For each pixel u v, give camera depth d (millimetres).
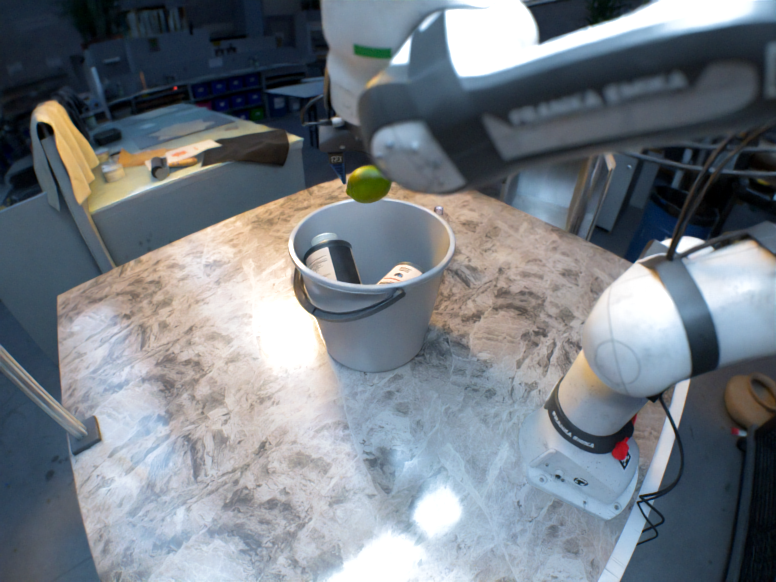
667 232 1752
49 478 988
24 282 834
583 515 414
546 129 151
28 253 816
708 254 226
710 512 918
